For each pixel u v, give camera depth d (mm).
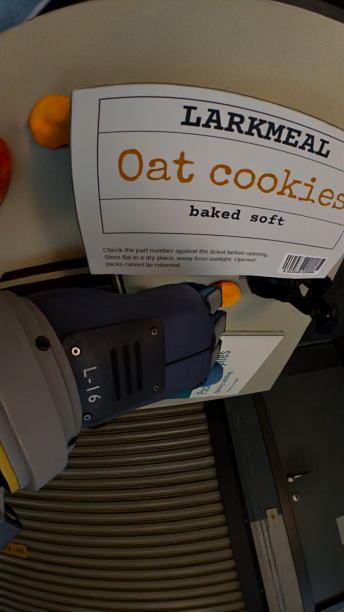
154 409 1588
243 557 1052
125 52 74
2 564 777
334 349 2059
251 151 97
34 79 68
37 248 169
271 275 172
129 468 1348
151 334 89
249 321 317
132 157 90
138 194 106
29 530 994
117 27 58
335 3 227
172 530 1154
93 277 175
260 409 1668
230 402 1702
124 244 128
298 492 1385
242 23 67
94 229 116
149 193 107
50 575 842
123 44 69
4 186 101
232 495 1275
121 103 68
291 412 1720
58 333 65
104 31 58
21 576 776
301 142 94
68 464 1315
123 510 1195
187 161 97
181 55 83
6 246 156
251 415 1652
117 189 101
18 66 55
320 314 223
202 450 1455
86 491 1226
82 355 68
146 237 128
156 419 1549
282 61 89
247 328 330
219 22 66
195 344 111
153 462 1394
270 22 65
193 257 146
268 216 130
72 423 57
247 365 406
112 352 76
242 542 1107
